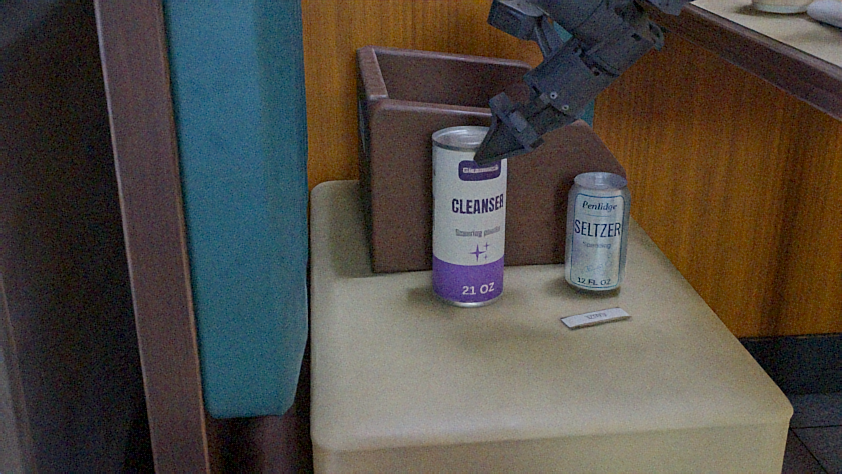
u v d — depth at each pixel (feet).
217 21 2.209
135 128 2.260
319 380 2.958
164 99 2.242
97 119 3.568
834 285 5.428
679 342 3.112
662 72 4.843
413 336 3.140
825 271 5.387
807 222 5.257
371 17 4.577
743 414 2.800
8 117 2.557
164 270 2.402
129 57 2.198
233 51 2.238
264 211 2.390
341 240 3.931
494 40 4.685
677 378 2.913
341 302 3.405
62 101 3.097
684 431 2.782
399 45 4.642
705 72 4.868
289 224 2.497
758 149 5.061
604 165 3.527
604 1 2.700
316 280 3.636
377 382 2.891
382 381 2.895
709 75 4.877
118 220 3.852
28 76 2.748
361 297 3.431
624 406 2.799
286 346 2.559
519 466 2.764
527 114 2.825
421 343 3.094
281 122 2.380
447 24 4.630
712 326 3.244
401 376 2.916
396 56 4.281
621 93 4.860
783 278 5.373
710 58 4.843
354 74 4.670
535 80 2.948
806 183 5.168
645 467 2.816
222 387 2.566
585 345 3.077
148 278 2.405
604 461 2.791
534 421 2.746
